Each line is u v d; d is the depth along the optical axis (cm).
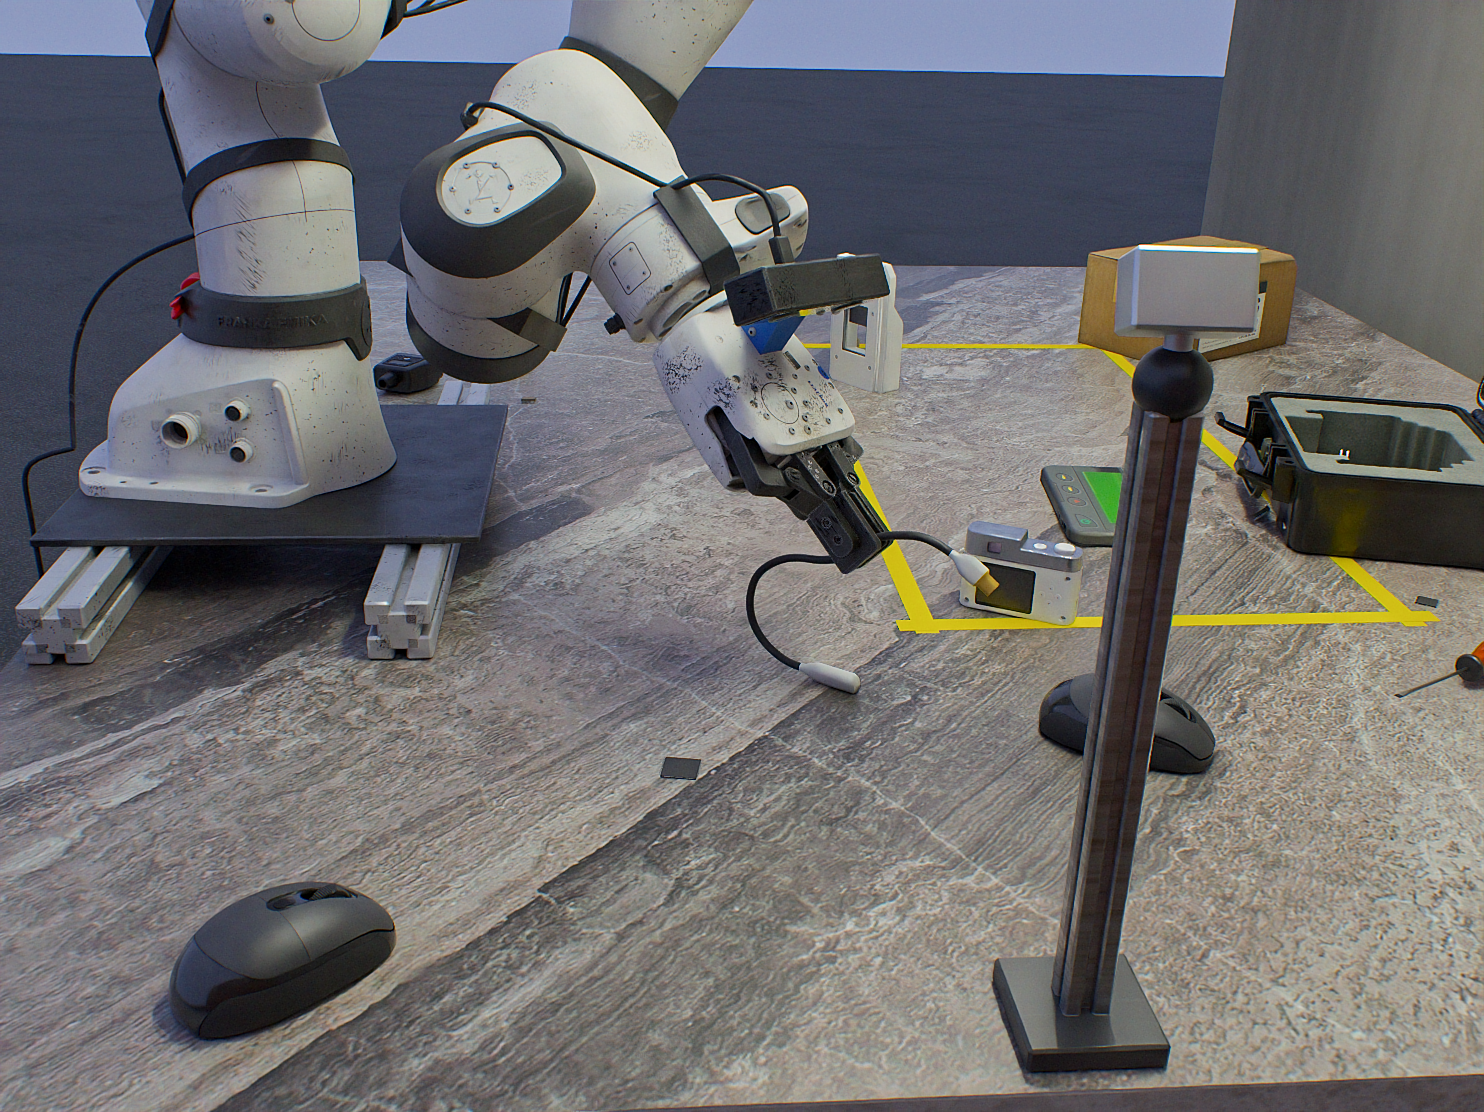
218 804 75.5
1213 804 78.0
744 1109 57.3
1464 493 105.6
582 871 71.0
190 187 98.0
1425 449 120.2
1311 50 216.2
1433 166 185.2
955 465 126.8
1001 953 66.1
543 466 123.9
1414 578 106.7
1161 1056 59.3
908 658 92.8
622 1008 62.1
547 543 108.5
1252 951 66.7
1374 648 95.9
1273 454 112.6
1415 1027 62.3
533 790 77.5
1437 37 183.9
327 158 99.4
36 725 82.4
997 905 69.4
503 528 111.0
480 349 90.9
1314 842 75.0
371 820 74.6
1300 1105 59.7
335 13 87.6
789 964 65.0
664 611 98.3
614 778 78.8
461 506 102.4
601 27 92.8
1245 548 111.2
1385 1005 63.6
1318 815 77.3
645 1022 61.4
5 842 72.0
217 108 98.3
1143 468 51.0
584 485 119.9
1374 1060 60.4
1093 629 97.4
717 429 83.4
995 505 118.2
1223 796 78.8
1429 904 70.4
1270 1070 59.7
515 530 110.7
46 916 66.8
